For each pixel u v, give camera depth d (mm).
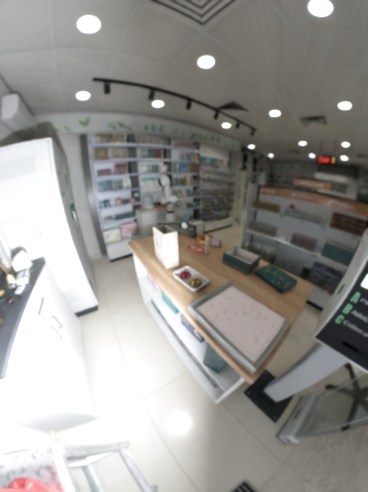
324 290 1228
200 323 517
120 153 2107
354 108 835
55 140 1594
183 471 321
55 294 928
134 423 592
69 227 1142
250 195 1942
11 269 826
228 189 4230
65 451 139
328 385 569
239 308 549
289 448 324
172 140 2720
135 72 1045
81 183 2125
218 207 3960
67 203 1239
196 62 936
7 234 780
